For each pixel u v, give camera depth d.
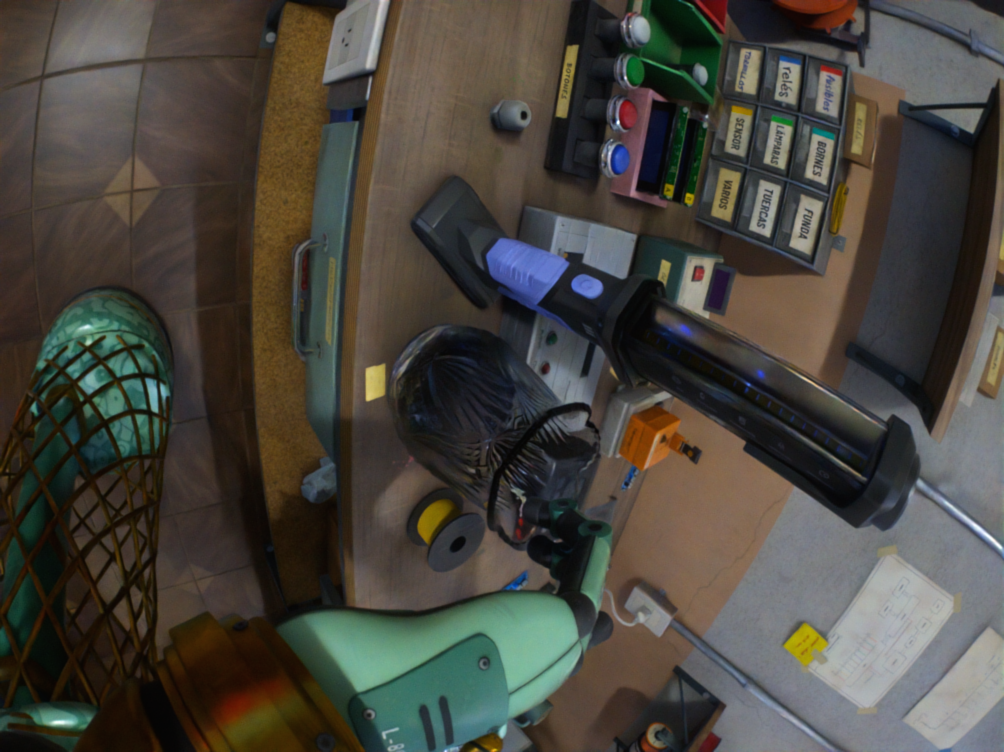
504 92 0.311
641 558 0.930
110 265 0.694
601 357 0.480
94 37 0.415
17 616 0.212
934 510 0.428
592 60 0.320
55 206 0.528
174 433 0.968
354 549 0.417
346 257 0.370
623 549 0.968
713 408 0.205
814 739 0.561
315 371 0.478
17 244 0.476
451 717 0.088
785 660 0.654
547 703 1.028
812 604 0.615
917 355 0.448
